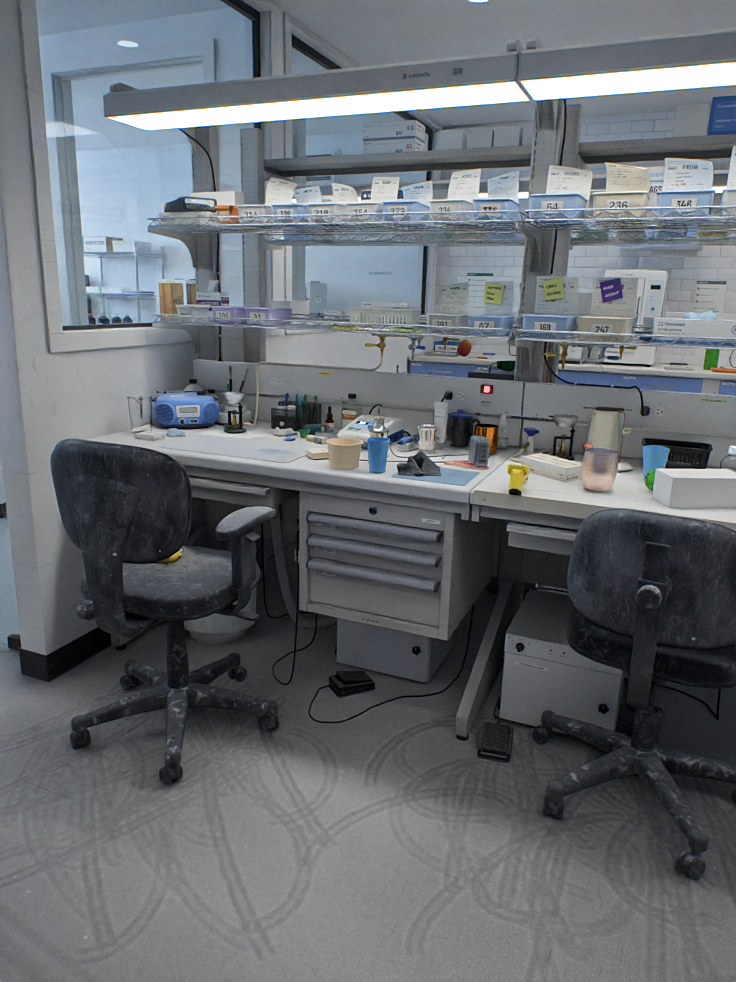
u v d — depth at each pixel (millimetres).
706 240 2666
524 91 2018
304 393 2877
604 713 2227
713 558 1627
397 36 3704
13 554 2505
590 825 1944
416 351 5725
